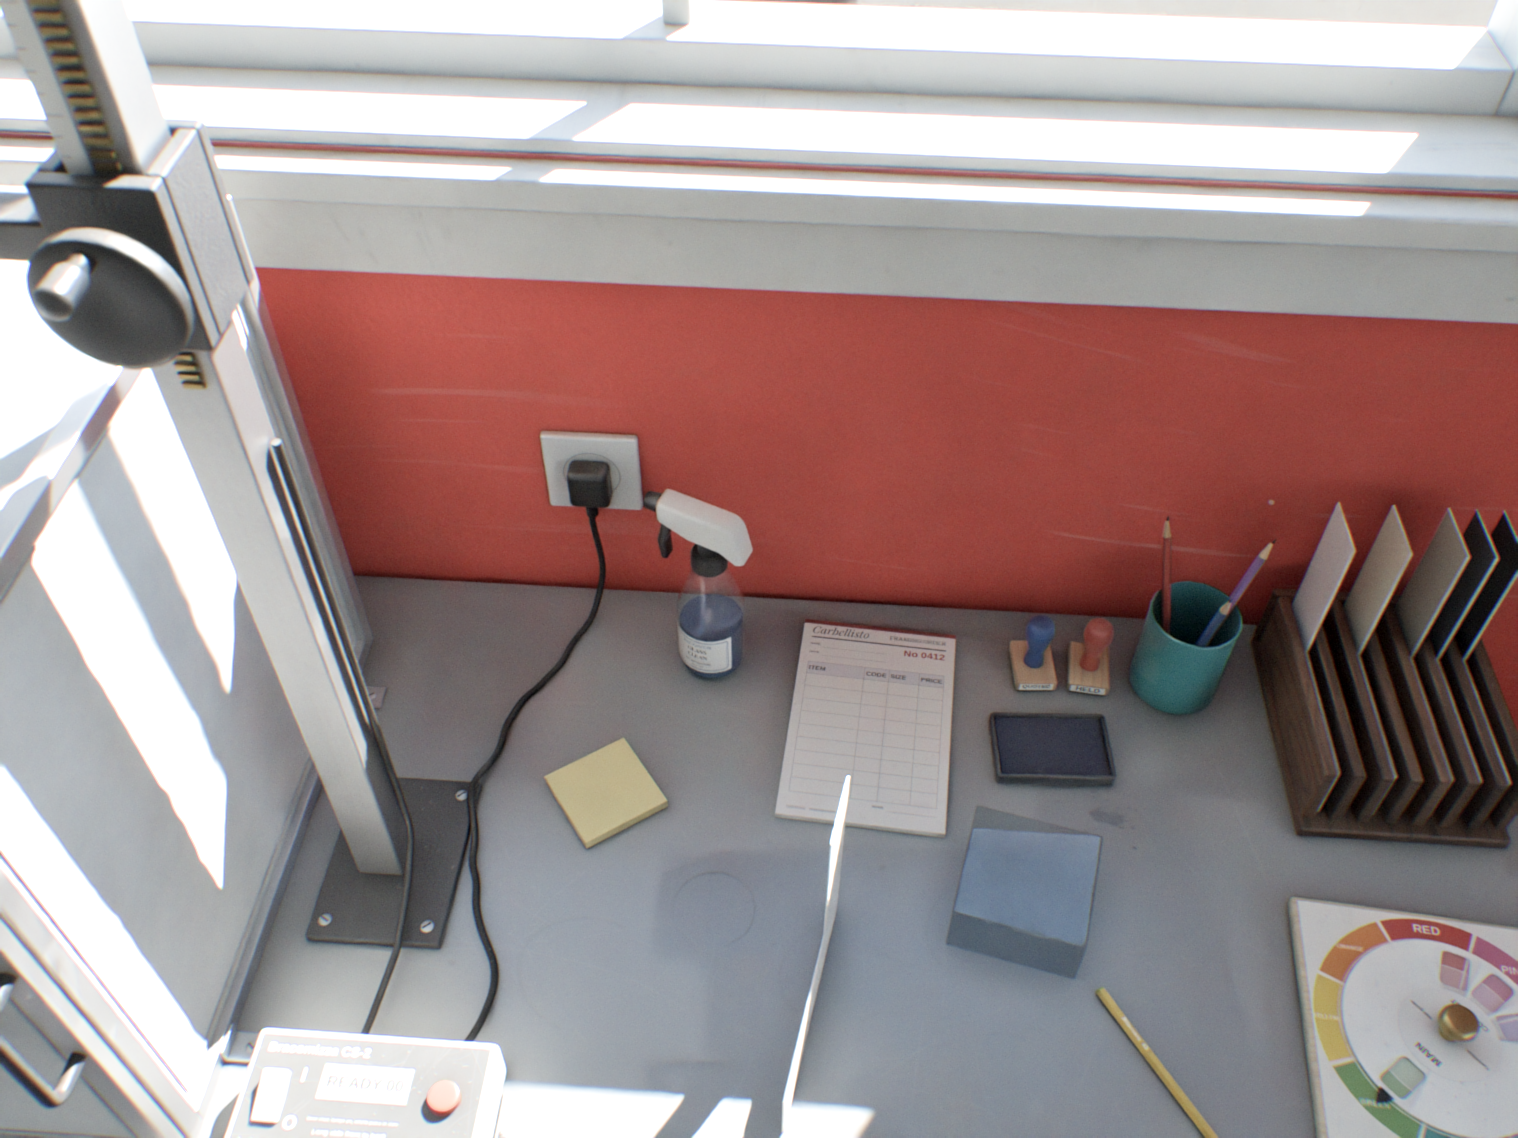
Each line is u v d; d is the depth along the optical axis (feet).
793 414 3.635
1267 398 3.483
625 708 3.854
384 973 3.241
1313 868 3.504
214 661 3.021
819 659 3.955
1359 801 3.540
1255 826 3.592
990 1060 3.147
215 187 2.125
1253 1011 3.234
